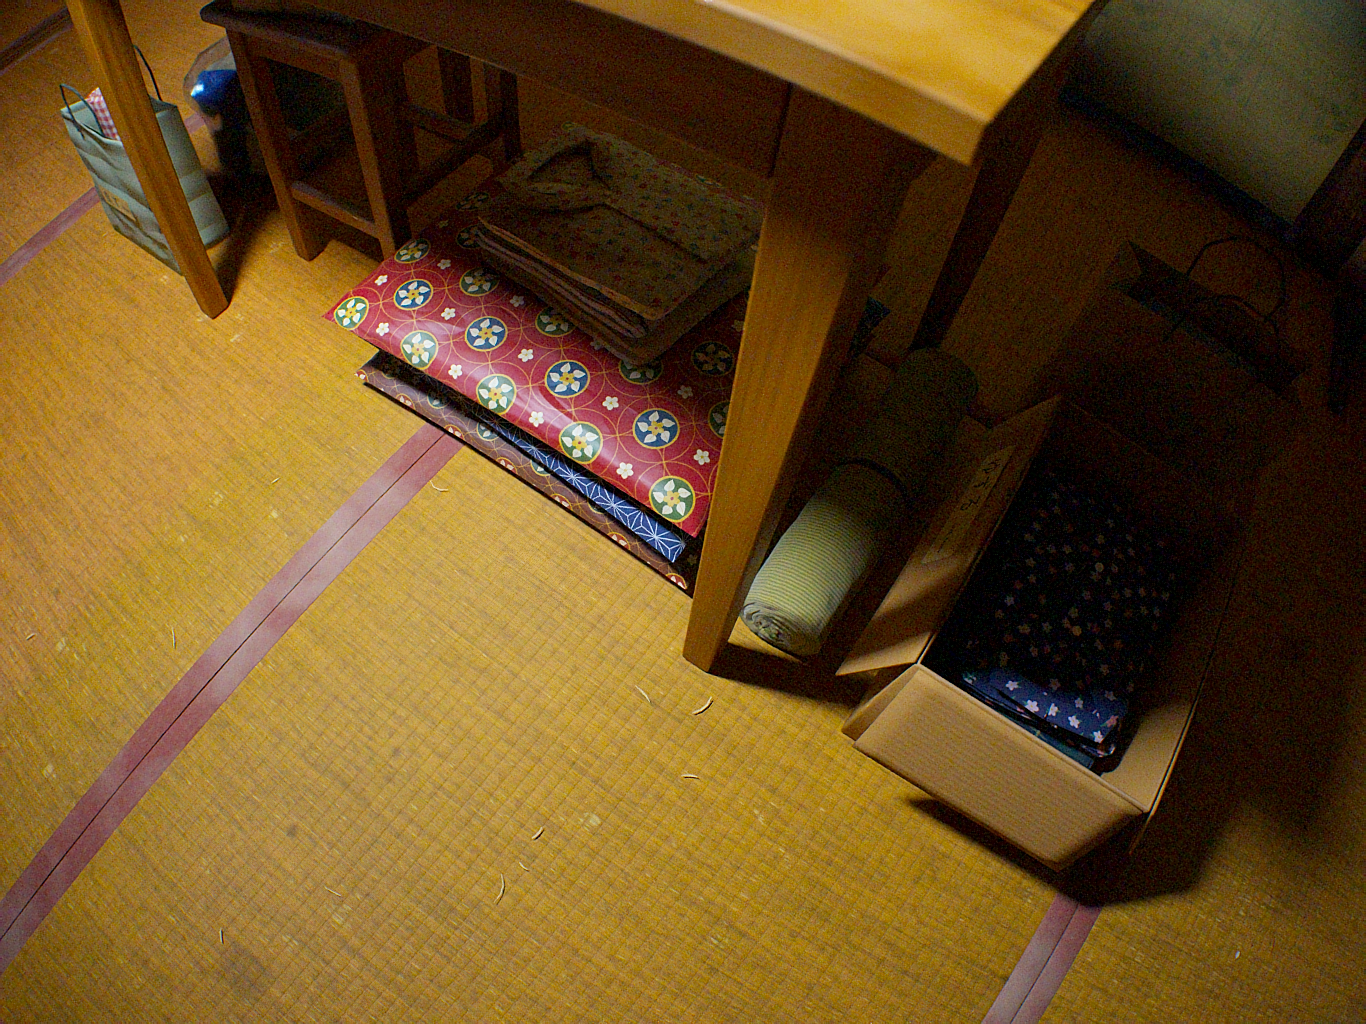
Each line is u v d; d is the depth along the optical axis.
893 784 0.808
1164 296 0.799
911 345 1.049
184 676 0.800
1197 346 0.713
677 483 0.773
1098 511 0.777
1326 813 0.793
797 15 0.238
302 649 0.831
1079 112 1.438
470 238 0.889
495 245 0.828
